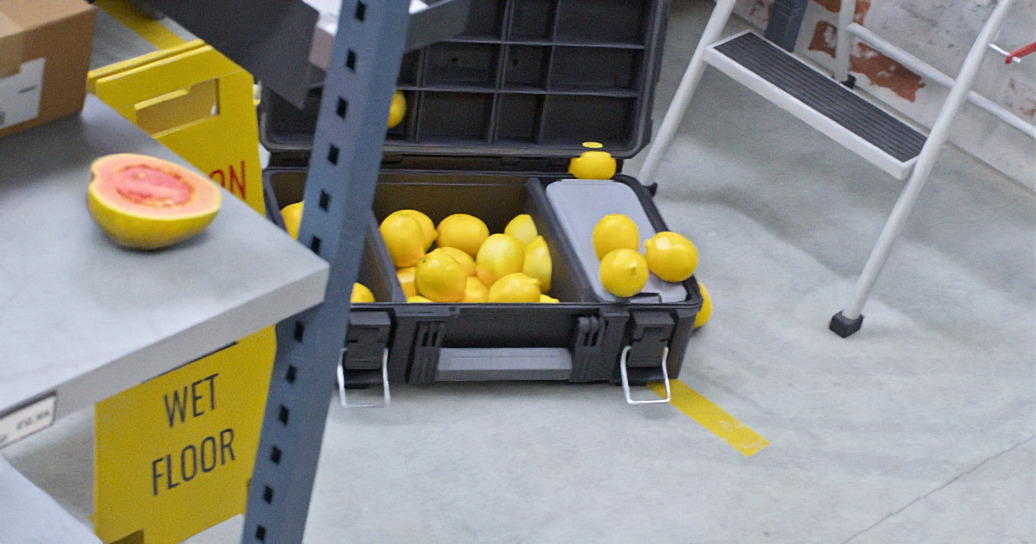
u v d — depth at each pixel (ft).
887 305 12.002
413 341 10.589
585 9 11.498
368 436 10.425
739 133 13.011
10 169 6.196
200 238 6.125
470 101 11.482
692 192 12.459
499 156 11.494
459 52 11.381
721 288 11.831
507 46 11.304
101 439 8.948
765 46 12.108
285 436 6.458
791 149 12.988
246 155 9.090
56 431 10.052
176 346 5.838
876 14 13.494
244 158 9.087
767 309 11.769
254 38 6.239
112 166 6.035
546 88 11.449
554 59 11.537
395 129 11.417
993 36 11.291
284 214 11.143
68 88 6.377
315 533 9.879
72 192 6.171
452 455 10.437
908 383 11.519
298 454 6.463
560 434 10.696
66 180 6.207
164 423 9.151
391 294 10.591
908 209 11.542
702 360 11.336
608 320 10.783
